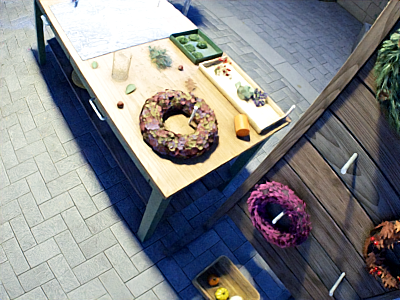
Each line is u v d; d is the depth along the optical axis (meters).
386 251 0.773
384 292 0.817
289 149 0.976
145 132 1.029
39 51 1.993
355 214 0.844
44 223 1.492
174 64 1.318
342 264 0.962
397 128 0.570
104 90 1.121
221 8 3.421
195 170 1.033
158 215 1.255
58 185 1.646
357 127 0.735
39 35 1.871
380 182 0.729
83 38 1.258
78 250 1.473
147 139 1.012
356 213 0.840
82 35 1.269
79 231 1.537
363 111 0.700
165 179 0.981
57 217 1.538
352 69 0.670
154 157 1.016
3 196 1.485
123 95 1.132
